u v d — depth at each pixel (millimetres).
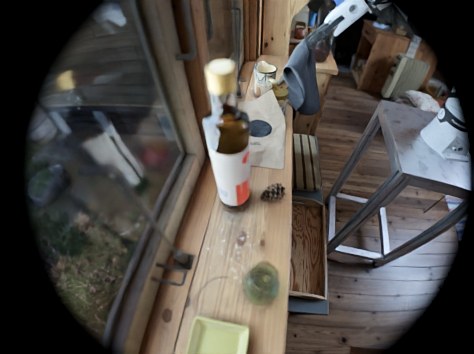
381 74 2234
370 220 1354
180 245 368
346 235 938
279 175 468
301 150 1094
